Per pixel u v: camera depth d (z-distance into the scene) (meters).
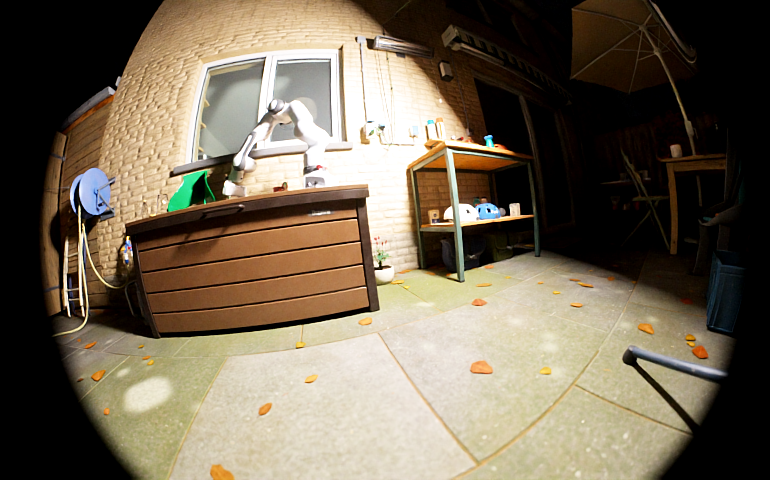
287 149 1.306
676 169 0.597
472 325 0.717
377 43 1.371
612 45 0.887
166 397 0.263
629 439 0.105
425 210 1.759
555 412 0.261
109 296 0.696
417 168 1.545
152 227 0.539
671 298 0.372
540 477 0.141
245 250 0.747
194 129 1.101
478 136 1.955
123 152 0.721
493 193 1.944
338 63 1.484
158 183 0.943
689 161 0.467
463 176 1.893
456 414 0.339
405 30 1.604
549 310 0.686
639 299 0.493
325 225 0.868
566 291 0.804
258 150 1.228
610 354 0.336
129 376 0.246
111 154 0.643
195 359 0.489
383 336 0.727
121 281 0.785
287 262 0.816
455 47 1.780
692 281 0.353
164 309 0.581
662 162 0.684
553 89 2.493
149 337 0.533
